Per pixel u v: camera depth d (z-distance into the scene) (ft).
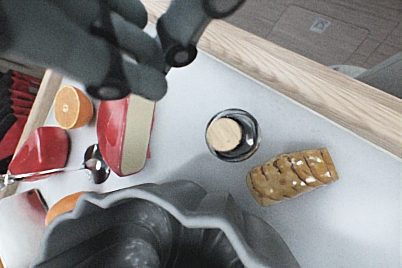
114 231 0.590
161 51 0.204
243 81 0.510
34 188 0.976
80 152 0.833
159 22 0.196
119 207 0.546
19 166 0.781
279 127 0.467
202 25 0.176
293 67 0.399
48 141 0.754
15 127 1.165
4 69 2.827
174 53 0.200
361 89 0.555
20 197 0.906
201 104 0.566
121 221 0.570
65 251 0.455
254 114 0.495
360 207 0.394
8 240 0.761
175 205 0.243
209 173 0.551
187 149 0.586
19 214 0.850
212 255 0.477
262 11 3.192
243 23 3.336
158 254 0.564
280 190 0.370
